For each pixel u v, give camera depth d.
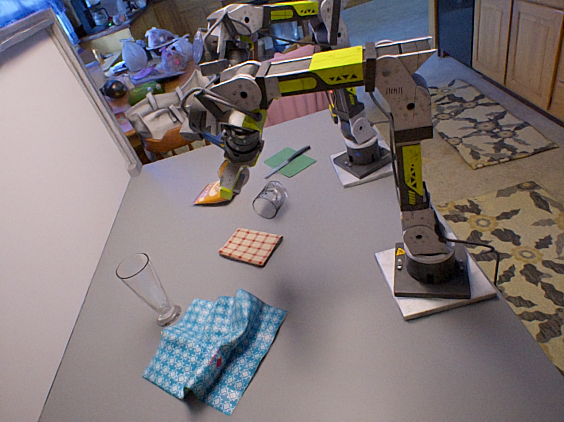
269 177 1.291
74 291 1.029
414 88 0.531
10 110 0.984
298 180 1.230
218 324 0.846
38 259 0.932
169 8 5.427
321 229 1.020
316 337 0.775
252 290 0.919
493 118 2.516
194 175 1.444
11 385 0.761
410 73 0.523
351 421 0.636
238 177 0.728
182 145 1.714
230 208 1.211
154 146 1.717
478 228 1.841
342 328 0.775
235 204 1.221
